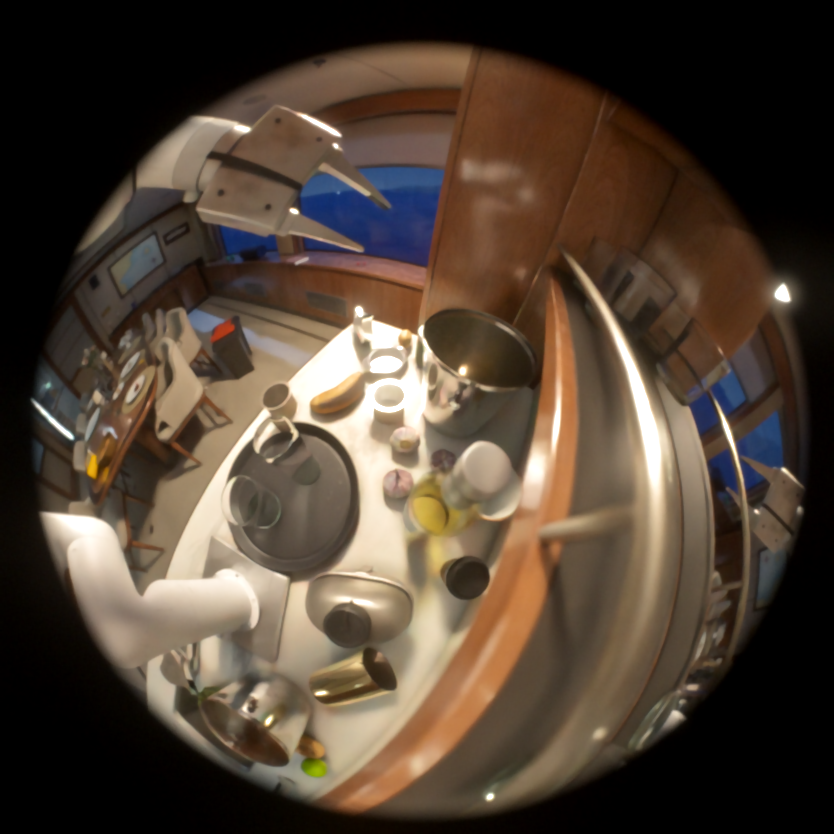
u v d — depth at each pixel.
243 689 0.092
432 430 0.476
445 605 0.309
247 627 0.201
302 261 1.387
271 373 1.612
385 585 0.231
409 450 0.418
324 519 0.353
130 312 0.907
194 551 0.255
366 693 0.153
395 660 0.244
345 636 0.135
